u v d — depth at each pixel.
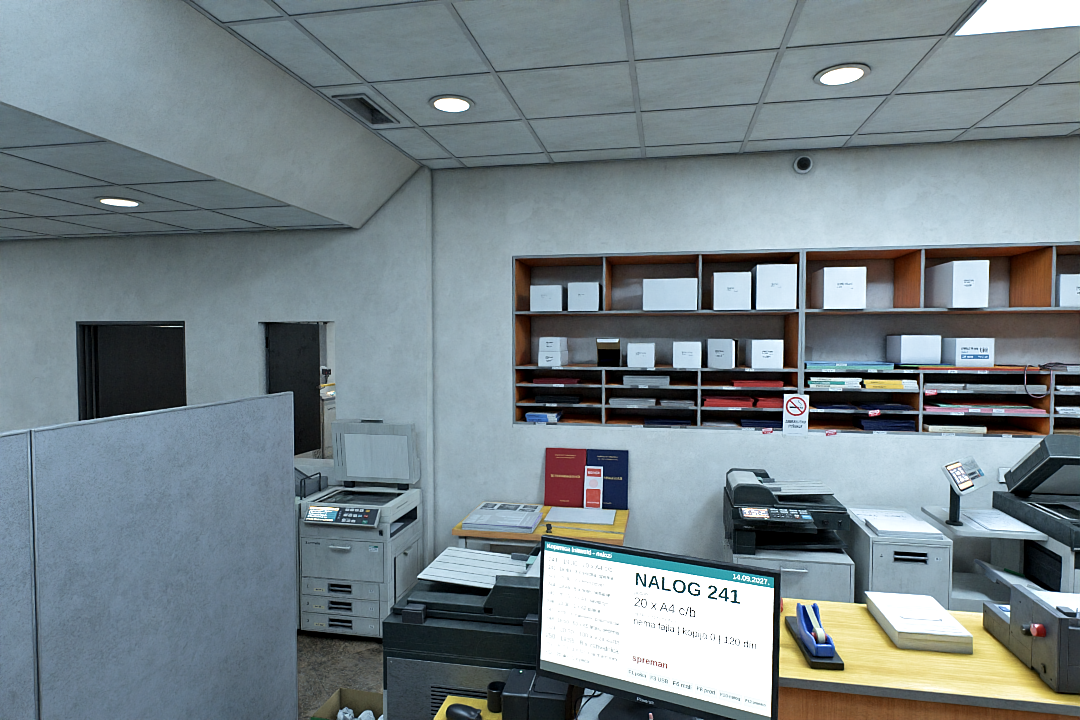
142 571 2.023
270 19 2.263
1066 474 3.228
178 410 2.167
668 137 3.612
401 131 3.507
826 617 2.150
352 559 3.765
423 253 4.215
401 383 4.279
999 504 3.566
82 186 3.136
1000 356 4.117
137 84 2.264
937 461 3.770
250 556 2.548
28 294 4.838
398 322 4.267
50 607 1.721
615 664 1.587
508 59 2.599
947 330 4.172
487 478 4.312
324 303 4.367
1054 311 3.794
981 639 1.994
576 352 4.652
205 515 2.298
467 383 4.315
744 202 3.927
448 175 4.287
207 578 2.310
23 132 2.310
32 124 2.223
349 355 4.345
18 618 1.636
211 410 2.324
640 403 4.107
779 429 3.936
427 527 4.281
